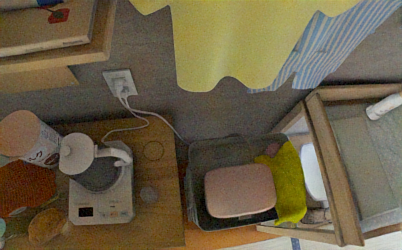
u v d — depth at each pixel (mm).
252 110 866
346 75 686
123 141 698
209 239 1322
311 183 926
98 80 550
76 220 547
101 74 530
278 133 817
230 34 344
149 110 752
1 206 509
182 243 591
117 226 593
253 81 450
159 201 634
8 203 522
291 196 744
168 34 443
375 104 709
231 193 685
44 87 495
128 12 374
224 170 715
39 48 203
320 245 1340
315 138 713
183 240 595
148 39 448
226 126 993
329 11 312
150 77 577
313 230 743
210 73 406
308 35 415
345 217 574
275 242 1338
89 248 559
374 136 715
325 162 671
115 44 444
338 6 298
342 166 600
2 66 203
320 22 376
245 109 848
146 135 713
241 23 330
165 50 488
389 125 743
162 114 794
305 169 948
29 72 434
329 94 723
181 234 601
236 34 353
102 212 562
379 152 691
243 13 309
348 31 408
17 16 212
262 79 443
